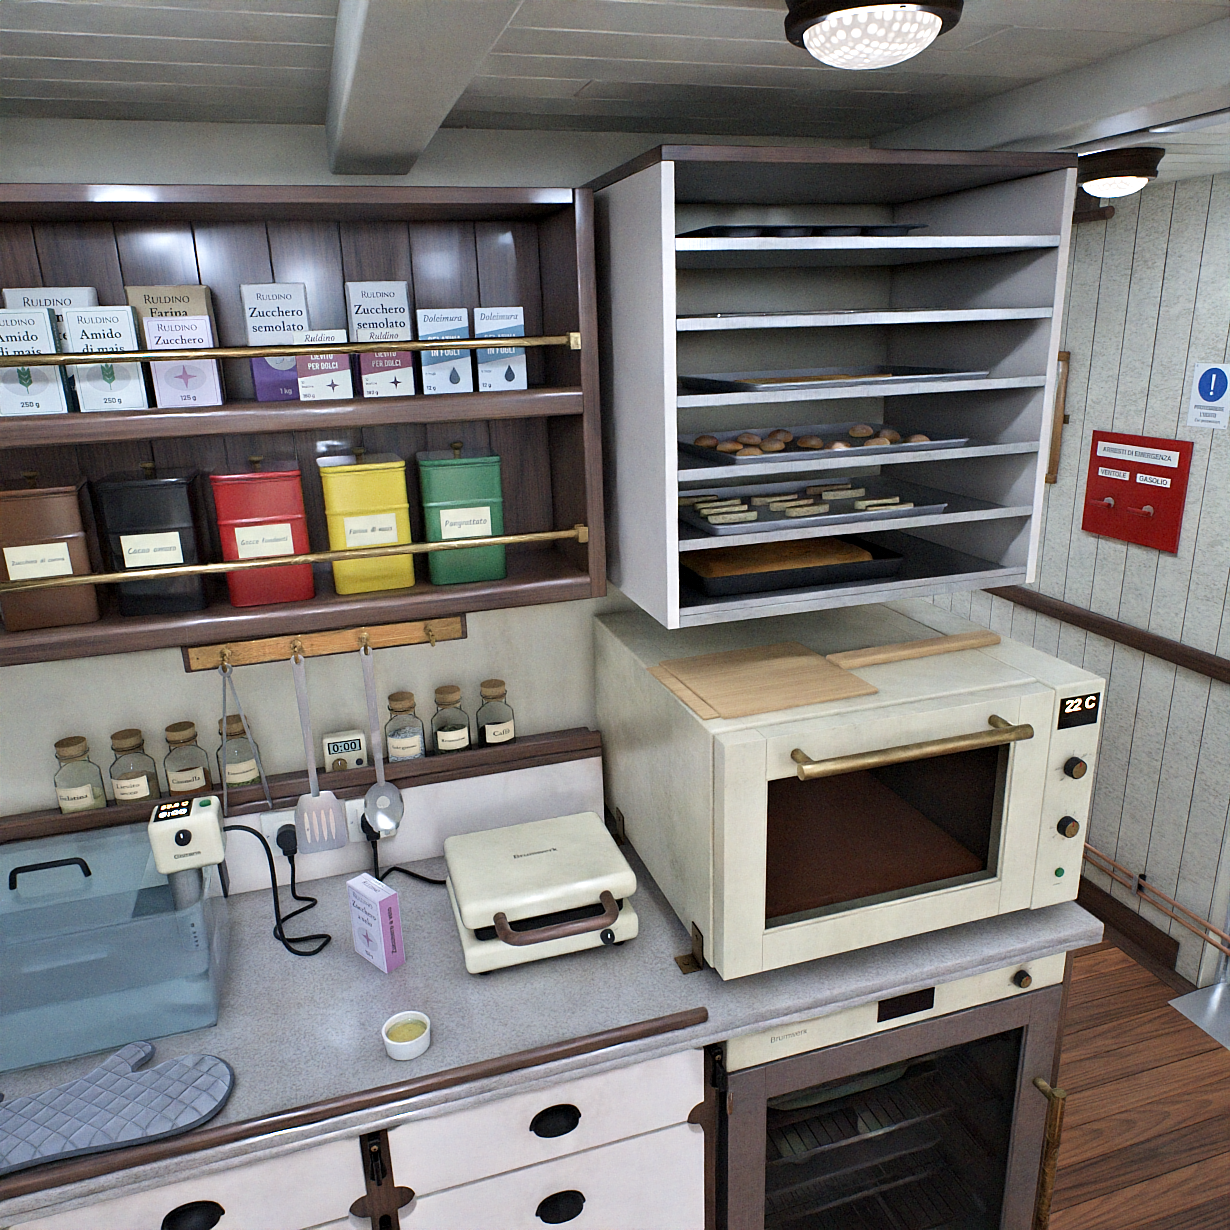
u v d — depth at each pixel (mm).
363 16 738
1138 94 1178
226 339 1490
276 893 1439
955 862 1512
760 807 1288
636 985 1396
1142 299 2603
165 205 1253
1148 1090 2348
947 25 866
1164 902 2775
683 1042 1311
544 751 1752
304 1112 1166
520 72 1192
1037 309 1419
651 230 1257
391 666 1730
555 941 1432
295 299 1429
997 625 3334
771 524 1425
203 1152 1137
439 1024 1331
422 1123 1252
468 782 1728
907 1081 1703
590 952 1473
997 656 1520
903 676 1449
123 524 1366
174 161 1417
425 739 1789
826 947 1394
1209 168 2253
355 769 1657
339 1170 1233
